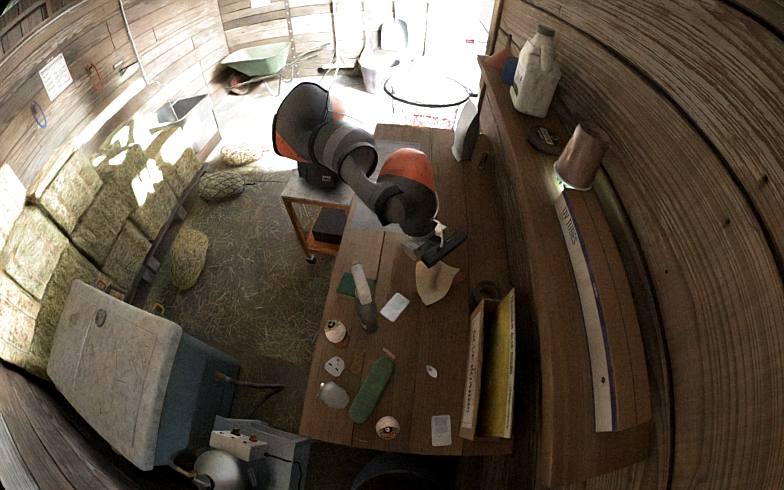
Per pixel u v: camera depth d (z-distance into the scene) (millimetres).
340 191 1315
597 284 281
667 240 257
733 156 133
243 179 2161
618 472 228
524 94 531
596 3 326
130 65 1437
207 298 1679
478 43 5067
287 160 2476
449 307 818
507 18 918
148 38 1612
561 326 298
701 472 94
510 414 453
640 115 296
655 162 277
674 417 178
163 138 1758
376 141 1253
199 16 2206
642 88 277
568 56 494
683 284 221
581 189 394
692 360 180
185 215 2082
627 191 348
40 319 614
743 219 127
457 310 813
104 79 1289
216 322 1586
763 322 87
